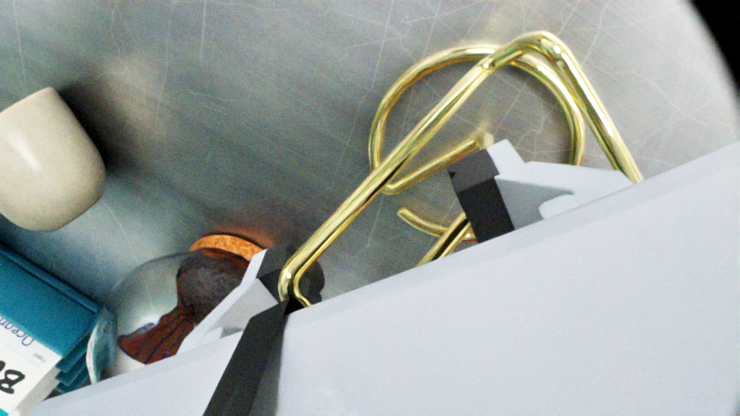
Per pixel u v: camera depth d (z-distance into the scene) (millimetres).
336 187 182
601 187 58
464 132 148
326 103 160
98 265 287
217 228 223
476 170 86
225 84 169
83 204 195
